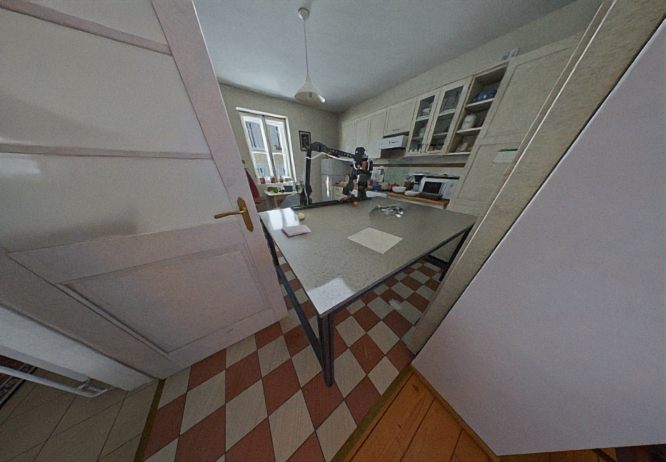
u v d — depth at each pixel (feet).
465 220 3.961
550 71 3.286
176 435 2.377
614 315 1.076
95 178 1.552
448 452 2.265
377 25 4.314
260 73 6.617
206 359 3.313
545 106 1.284
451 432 2.438
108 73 1.347
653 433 1.087
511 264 1.442
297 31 4.540
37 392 2.802
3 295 1.530
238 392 2.837
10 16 1.065
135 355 2.486
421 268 6.433
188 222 2.133
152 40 1.382
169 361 2.872
